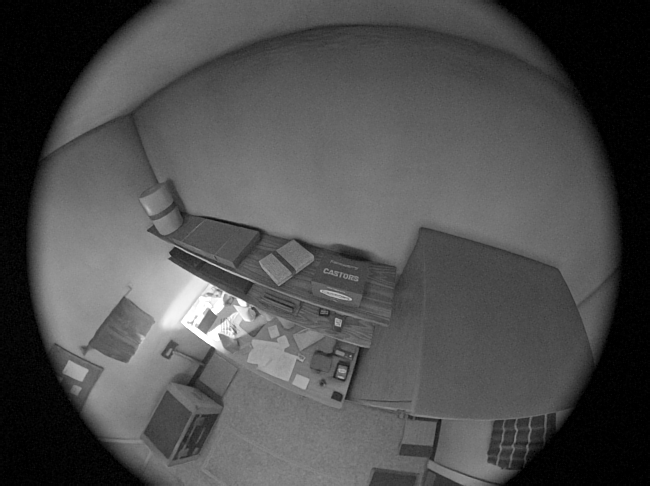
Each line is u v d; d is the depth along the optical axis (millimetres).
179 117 592
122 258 854
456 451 783
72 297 479
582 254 311
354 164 538
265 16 196
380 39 270
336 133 488
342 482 933
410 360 360
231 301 1594
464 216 502
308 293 679
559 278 372
